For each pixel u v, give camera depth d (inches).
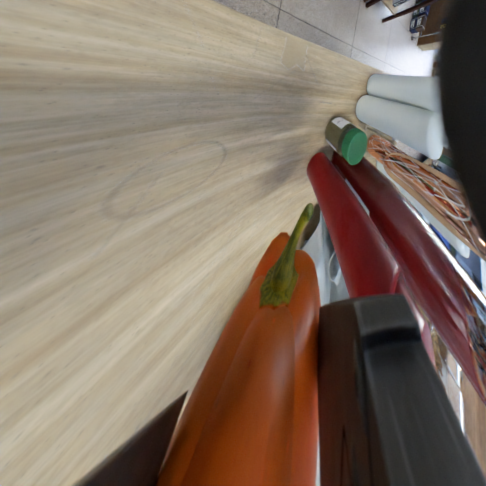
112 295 5.82
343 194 7.33
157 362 6.76
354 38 61.36
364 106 12.36
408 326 2.36
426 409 2.07
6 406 5.44
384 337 2.27
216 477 3.05
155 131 5.47
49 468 6.03
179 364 7.14
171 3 5.44
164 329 6.67
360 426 2.23
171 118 5.60
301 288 4.18
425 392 2.13
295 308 3.93
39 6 4.60
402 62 102.72
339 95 11.70
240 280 7.96
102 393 6.21
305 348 3.73
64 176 4.95
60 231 5.11
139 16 5.14
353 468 2.31
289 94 8.49
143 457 2.82
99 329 5.86
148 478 3.18
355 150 8.62
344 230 6.31
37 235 4.99
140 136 5.34
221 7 6.15
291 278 4.40
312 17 45.19
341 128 9.42
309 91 9.51
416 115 8.94
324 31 49.13
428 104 9.53
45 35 4.63
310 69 9.43
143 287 6.13
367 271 5.47
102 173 5.17
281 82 8.07
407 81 10.96
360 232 6.10
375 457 2.00
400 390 2.09
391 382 2.11
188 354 7.25
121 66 5.03
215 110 6.24
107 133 5.08
